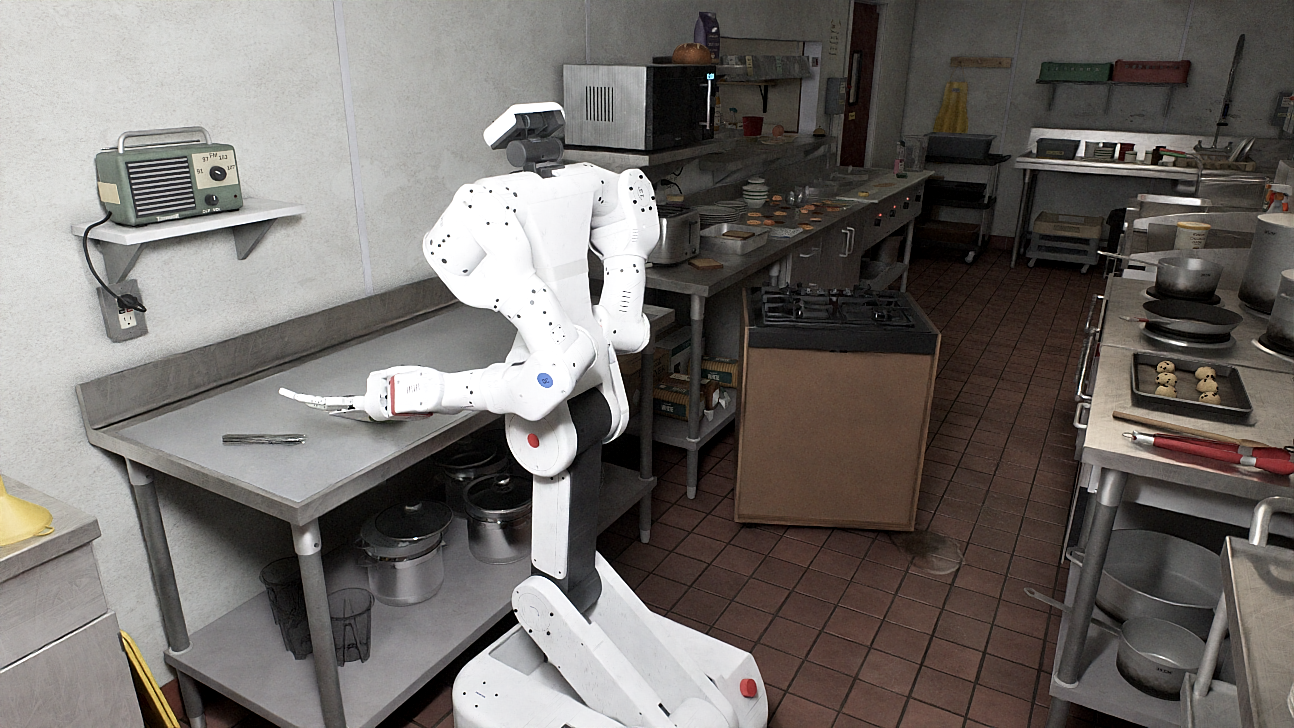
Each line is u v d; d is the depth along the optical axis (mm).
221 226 1866
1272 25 6320
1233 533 2416
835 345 2833
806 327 2826
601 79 3045
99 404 1870
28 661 1474
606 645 1749
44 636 1490
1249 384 2142
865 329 2813
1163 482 1906
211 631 2171
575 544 1758
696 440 3262
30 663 1478
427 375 1524
